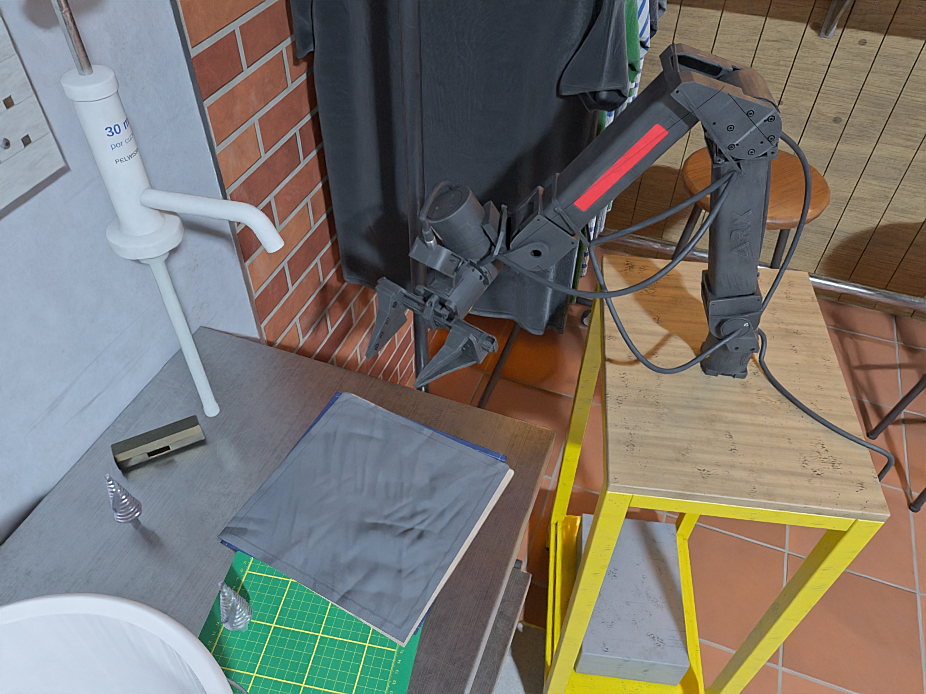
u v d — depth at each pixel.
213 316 1.085
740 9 1.904
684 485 0.825
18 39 0.666
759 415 0.900
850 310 2.390
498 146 1.047
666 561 1.470
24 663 0.500
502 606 0.813
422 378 0.793
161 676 0.524
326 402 0.942
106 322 0.872
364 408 0.931
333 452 0.881
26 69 0.682
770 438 0.875
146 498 0.836
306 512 0.819
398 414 0.929
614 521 0.880
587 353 1.246
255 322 1.203
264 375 0.974
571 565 1.570
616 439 0.870
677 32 1.999
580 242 1.223
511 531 0.812
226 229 1.058
